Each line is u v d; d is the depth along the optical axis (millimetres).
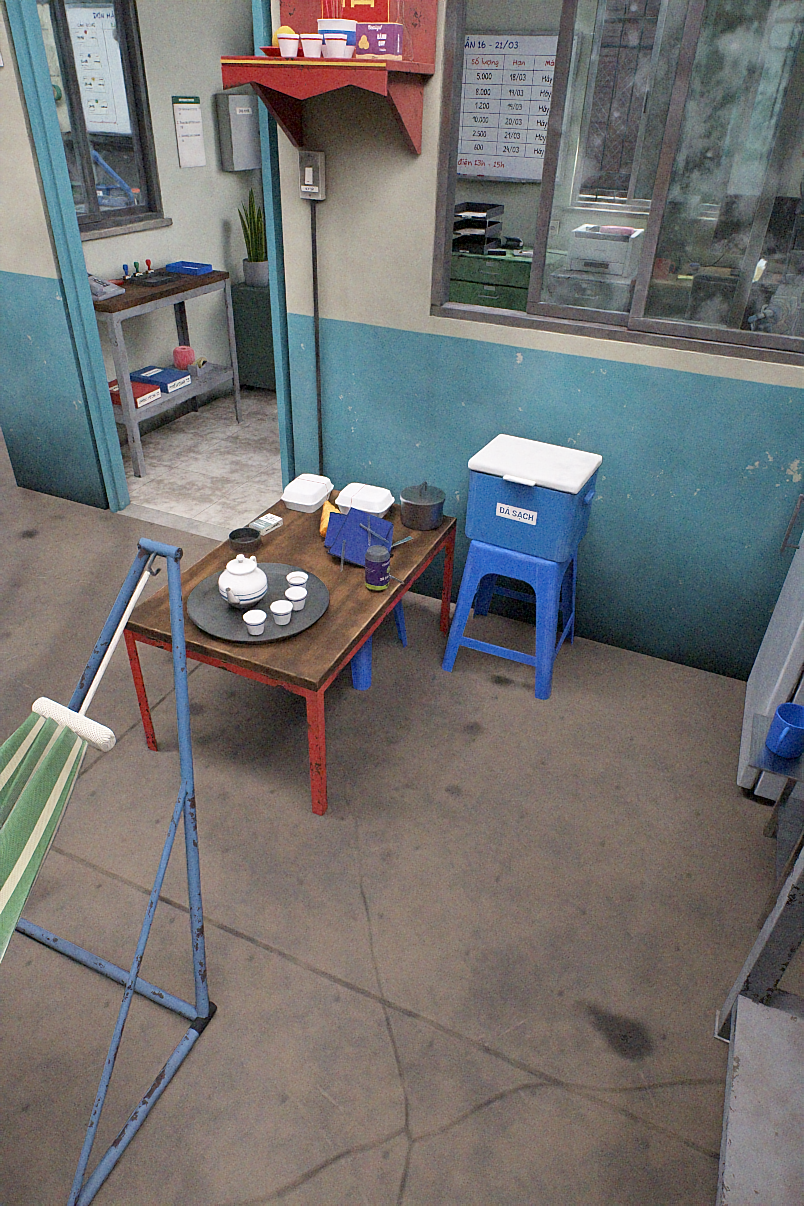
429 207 2135
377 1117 1394
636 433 2215
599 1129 1388
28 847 1283
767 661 2089
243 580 1887
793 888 1261
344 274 2337
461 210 4746
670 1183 1322
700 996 1600
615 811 2009
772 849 1921
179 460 3788
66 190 2675
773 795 2007
